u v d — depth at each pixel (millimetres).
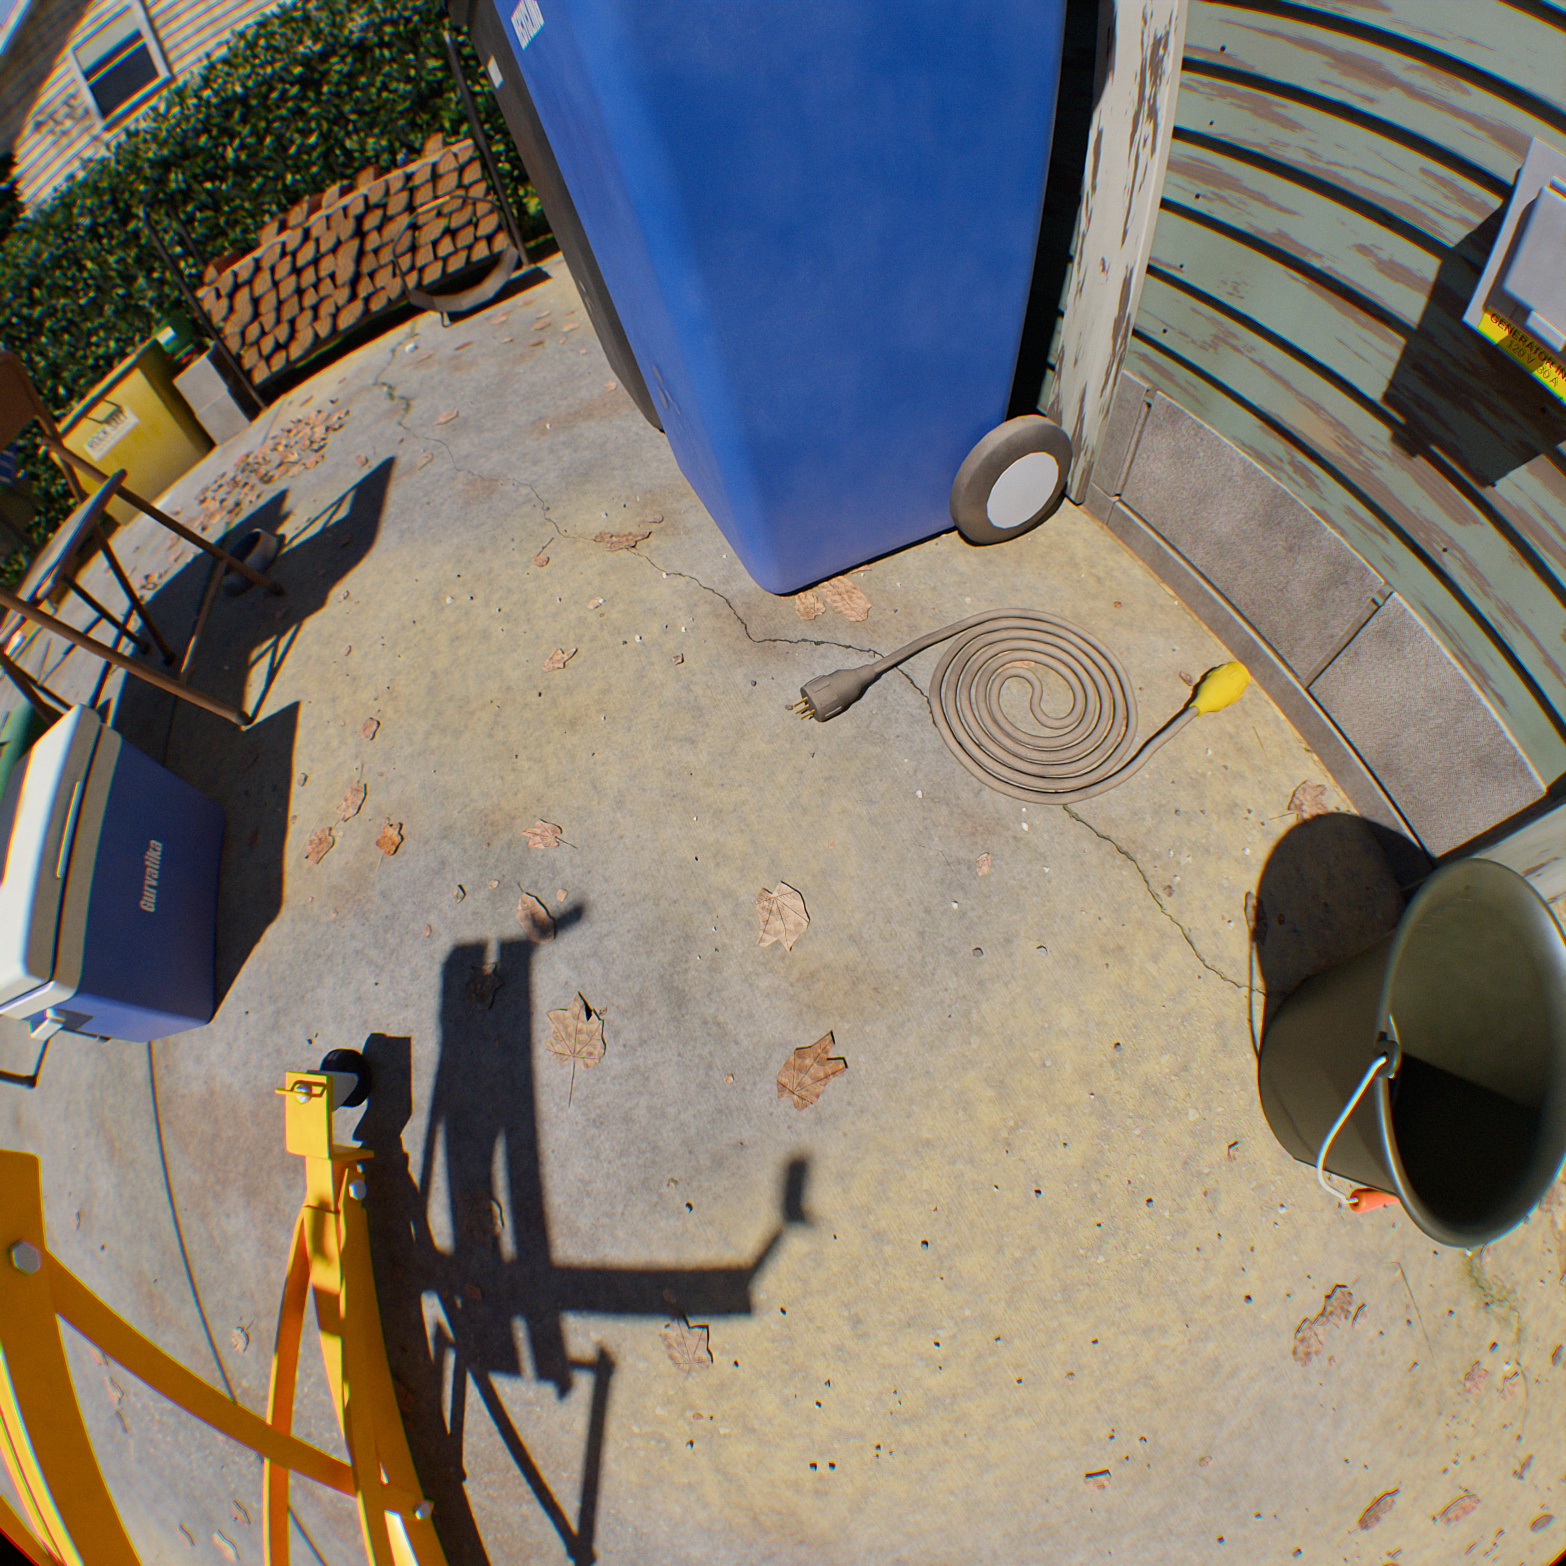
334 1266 374
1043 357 751
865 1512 294
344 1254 378
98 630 1209
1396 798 505
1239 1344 325
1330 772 597
